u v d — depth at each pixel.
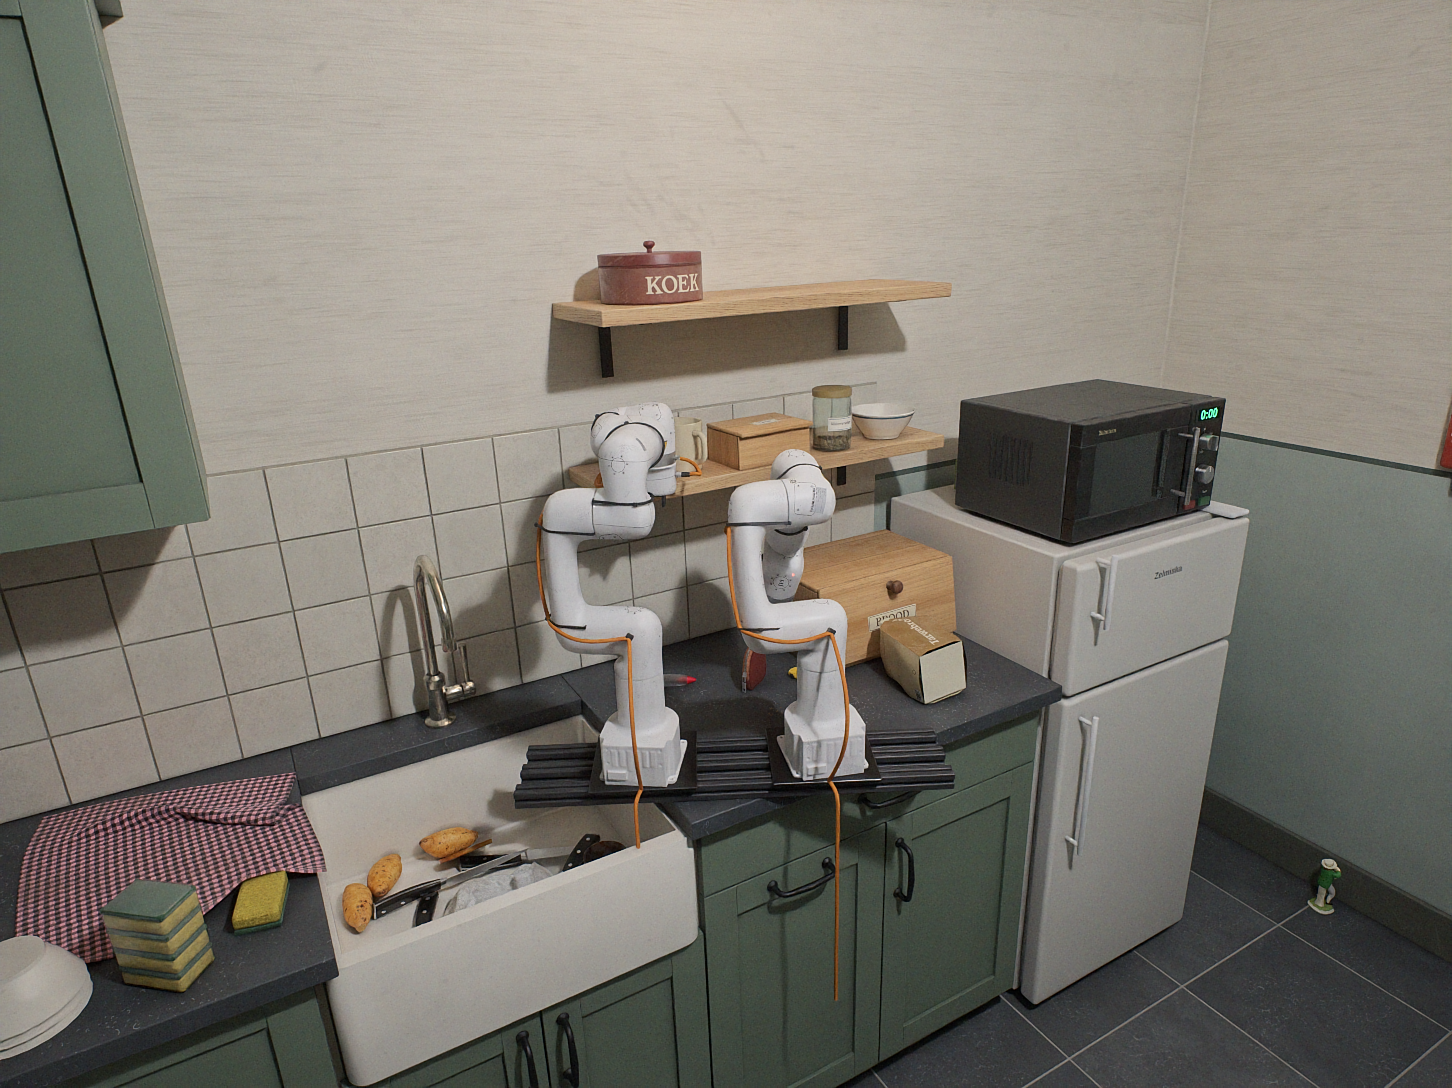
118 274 1.115
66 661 1.494
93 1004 1.147
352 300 1.561
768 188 1.886
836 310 2.053
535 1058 1.478
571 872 1.406
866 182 1.998
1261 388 2.430
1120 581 1.846
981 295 2.251
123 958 1.156
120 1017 1.126
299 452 1.587
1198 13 2.344
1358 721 2.379
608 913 1.440
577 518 1.384
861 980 1.841
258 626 1.626
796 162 1.901
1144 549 1.862
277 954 1.217
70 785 1.549
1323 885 2.440
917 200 2.078
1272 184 2.305
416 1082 1.377
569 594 1.444
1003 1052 2.085
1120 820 2.104
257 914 1.251
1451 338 2.038
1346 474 2.286
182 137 1.383
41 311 1.095
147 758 1.597
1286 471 2.415
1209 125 2.414
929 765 1.529
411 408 1.659
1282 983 2.241
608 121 1.688
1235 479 2.542
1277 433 2.416
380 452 1.649
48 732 1.514
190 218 1.416
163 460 1.193
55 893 1.342
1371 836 2.408
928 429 2.289
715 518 2.040
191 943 1.167
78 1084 1.129
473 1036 1.377
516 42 1.574
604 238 1.746
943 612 2.025
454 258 1.623
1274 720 2.581
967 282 2.217
